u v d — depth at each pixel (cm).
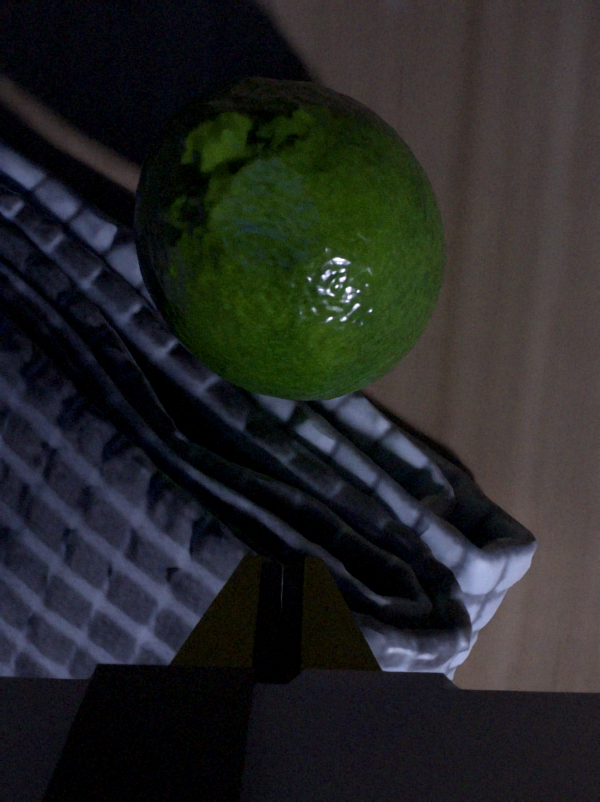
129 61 34.8
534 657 35.6
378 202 28.1
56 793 9.6
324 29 32.2
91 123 35.9
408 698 11.5
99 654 32.1
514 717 11.3
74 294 32.9
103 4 34.5
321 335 28.5
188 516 29.6
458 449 34.5
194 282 28.1
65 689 11.5
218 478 31.1
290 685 11.7
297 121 27.7
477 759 10.8
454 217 32.4
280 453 32.1
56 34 35.4
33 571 32.0
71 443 30.5
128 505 30.1
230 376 29.9
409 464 33.6
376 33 31.7
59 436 30.6
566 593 34.6
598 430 32.7
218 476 31.1
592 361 32.1
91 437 30.2
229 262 27.7
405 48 31.5
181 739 10.4
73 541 31.1
